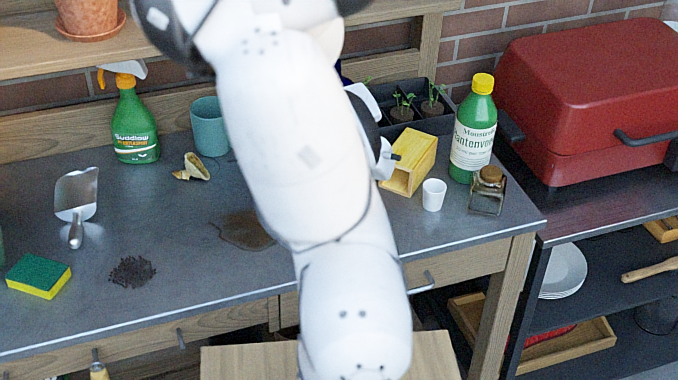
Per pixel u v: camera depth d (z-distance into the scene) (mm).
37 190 1413
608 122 1503
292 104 624
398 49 1675
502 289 1503
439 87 1547
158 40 664
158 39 663
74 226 1298
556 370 2006
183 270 1279
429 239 1350
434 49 1648
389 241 829
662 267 1822
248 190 1431
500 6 1696
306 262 811
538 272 1563
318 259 798
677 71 1563
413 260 1336
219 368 1147
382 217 824
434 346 1189
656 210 1574
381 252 804
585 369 2011
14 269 1238
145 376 1885
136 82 1510
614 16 1830
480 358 1665
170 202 1400
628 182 1637
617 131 1506
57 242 1318
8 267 1272
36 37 1271
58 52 1239
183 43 654
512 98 1614
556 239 1504
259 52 624
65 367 1231
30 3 1323
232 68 631
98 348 1229
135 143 1441
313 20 669
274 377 1138
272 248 1323
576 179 1563
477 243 1368
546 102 1516
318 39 811
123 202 1397
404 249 1330
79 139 1490
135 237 1332
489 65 1793
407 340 750
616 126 1514
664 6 1865
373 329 728
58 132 1465
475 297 2150
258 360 1160
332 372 738
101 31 1264
